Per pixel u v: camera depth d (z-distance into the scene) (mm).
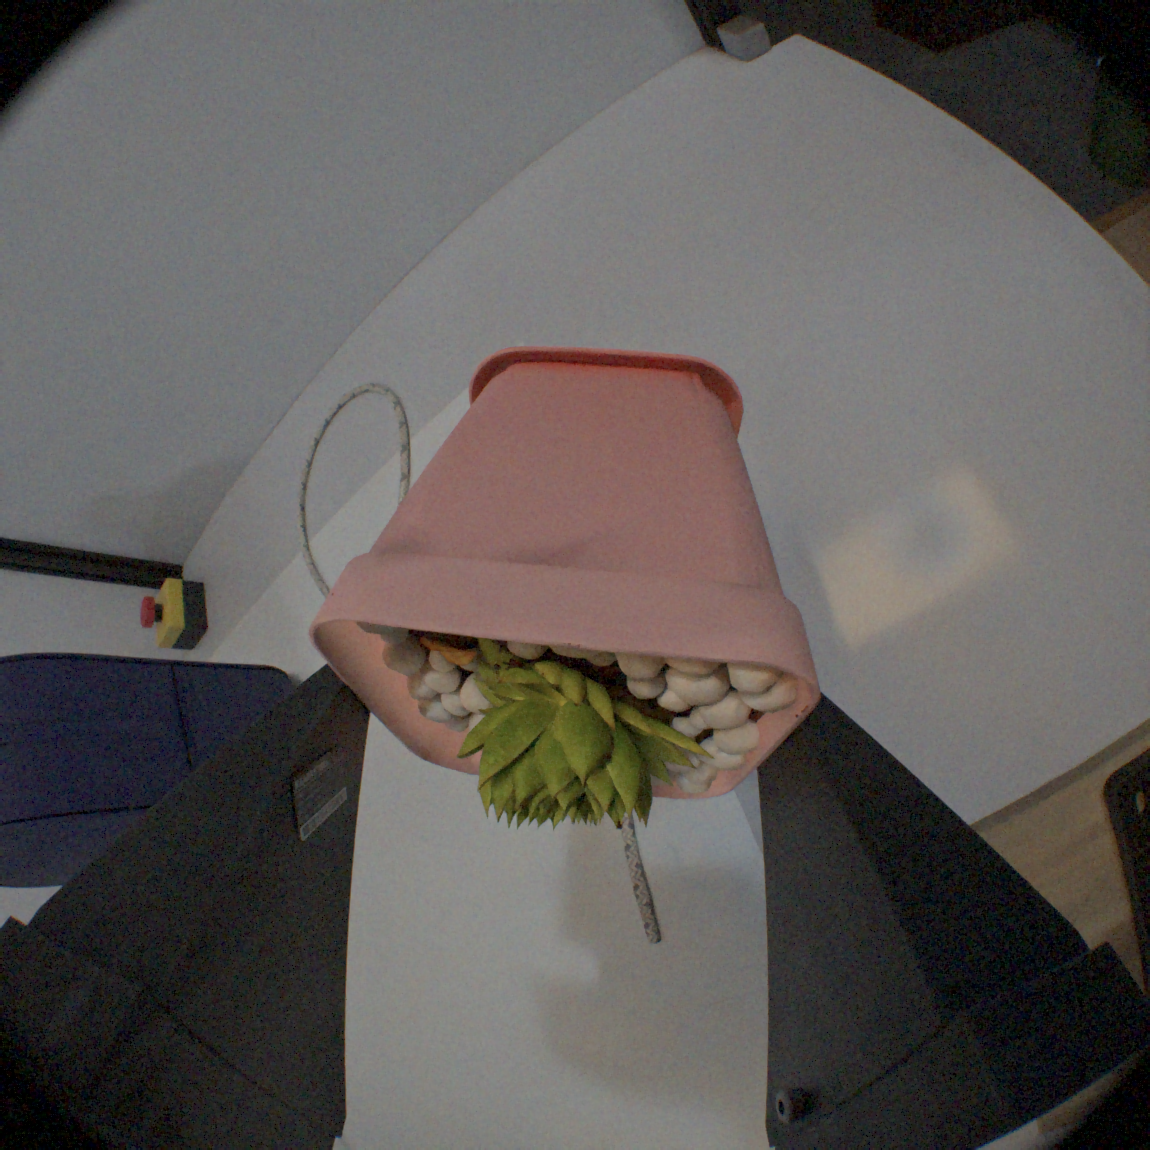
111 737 240
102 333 306
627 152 308
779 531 234
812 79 236
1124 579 146
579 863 264
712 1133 193
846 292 224
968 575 187
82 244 233
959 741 180
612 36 265
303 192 304
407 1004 321
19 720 194
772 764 89
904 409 207
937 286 199
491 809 298
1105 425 153
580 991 252
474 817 304
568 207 328
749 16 1240
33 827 176
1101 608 152
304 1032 56
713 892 225
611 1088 230
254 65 196
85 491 432
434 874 317
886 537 208
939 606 192
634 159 304
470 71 265
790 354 238
